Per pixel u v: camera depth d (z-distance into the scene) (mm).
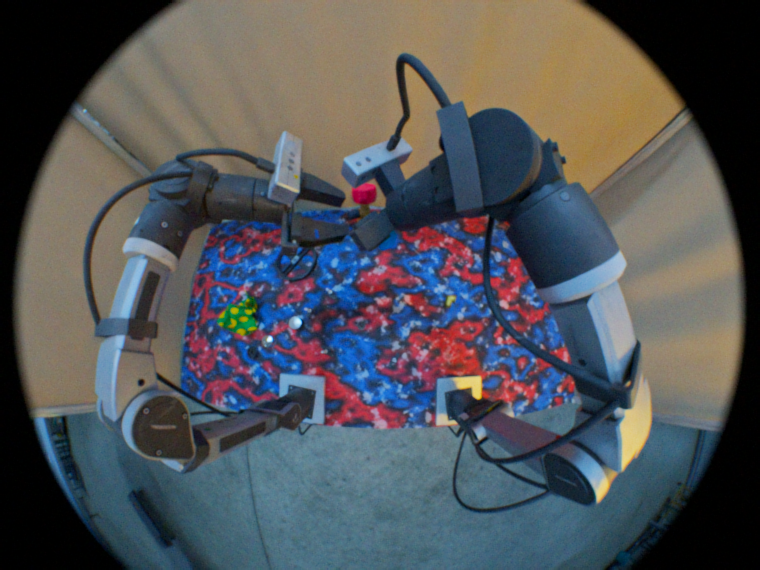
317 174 455
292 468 1008
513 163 67
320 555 804
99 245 189
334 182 490
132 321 82
